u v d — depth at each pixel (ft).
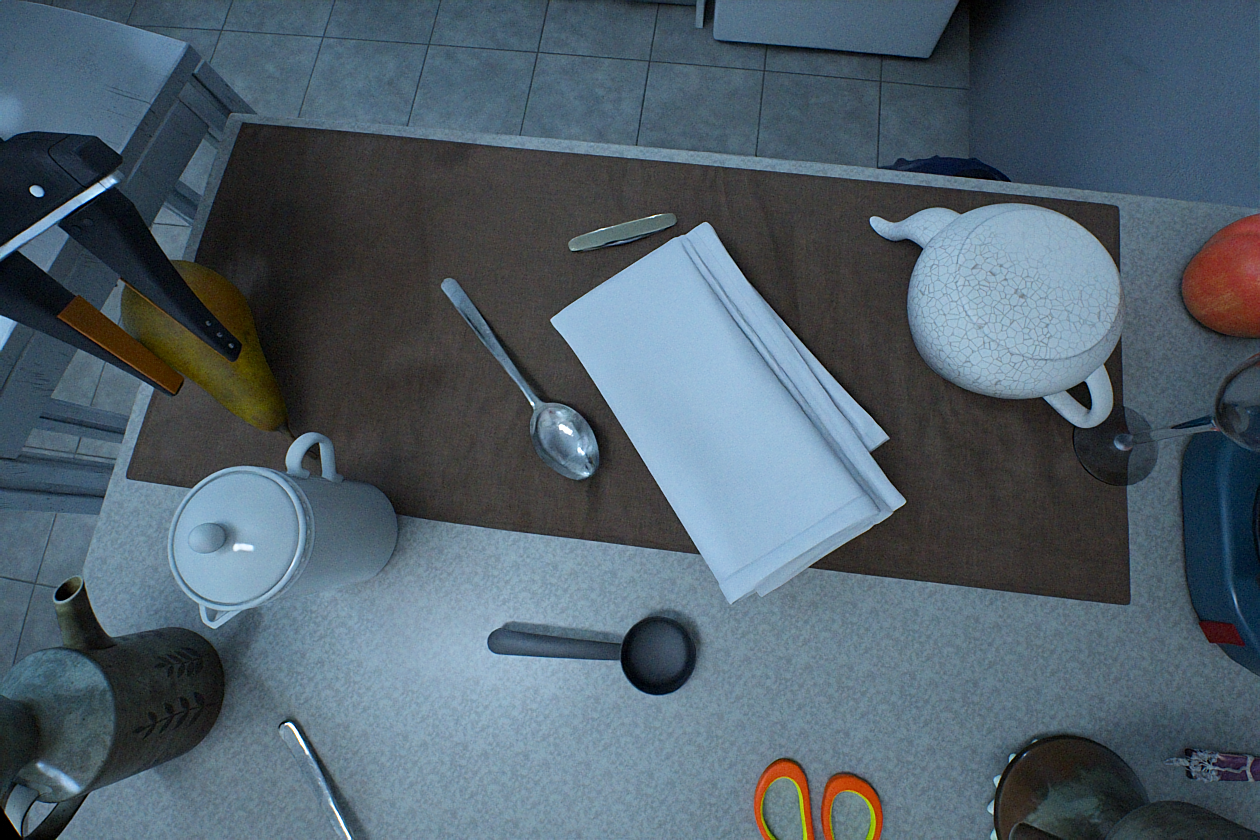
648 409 1.230
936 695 1.241
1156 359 1.390
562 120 4.998
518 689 1.266
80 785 0.993
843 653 1.265
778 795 1.207
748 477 1.152
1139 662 1.244
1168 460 1.336
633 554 1.323
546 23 5.229
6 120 1.487
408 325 1.455
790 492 1.122
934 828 1.185
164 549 1.352
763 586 1.106
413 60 5.181
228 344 1.239
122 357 1.170
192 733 1.204
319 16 5.320
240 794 1.232
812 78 5.027
